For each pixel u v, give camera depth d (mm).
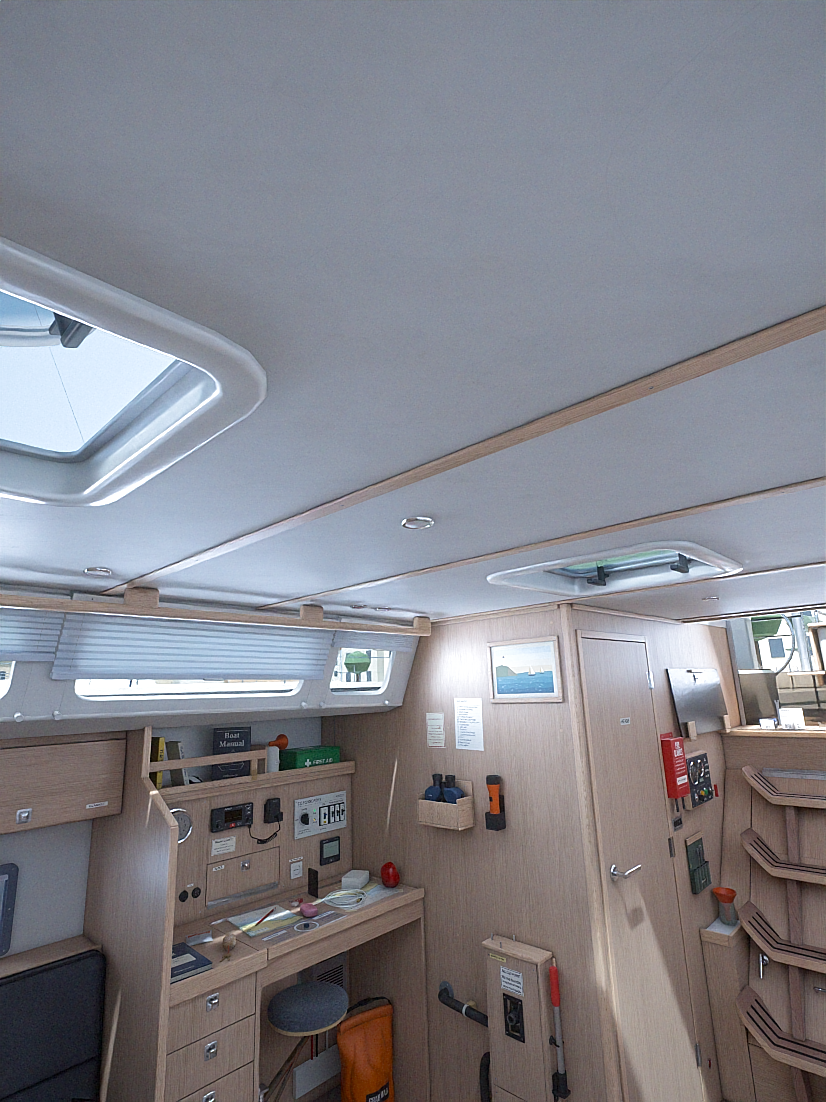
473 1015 2157
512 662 2329
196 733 2623
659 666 2736
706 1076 2307
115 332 474
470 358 552
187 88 298
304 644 2213
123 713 1787
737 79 304
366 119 318
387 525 1096
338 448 744
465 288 455
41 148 328
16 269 401
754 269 447
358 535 1158
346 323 493
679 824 2552
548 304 478
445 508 1007
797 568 1654
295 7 265
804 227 407
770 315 504
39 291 424
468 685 2471
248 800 2480
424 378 585
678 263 437
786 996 2360
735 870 2767
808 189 375
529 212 385
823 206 389
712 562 1498
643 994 2068
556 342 532
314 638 2245
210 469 796
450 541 1233
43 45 277
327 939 2107
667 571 1775
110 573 1382
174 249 405
